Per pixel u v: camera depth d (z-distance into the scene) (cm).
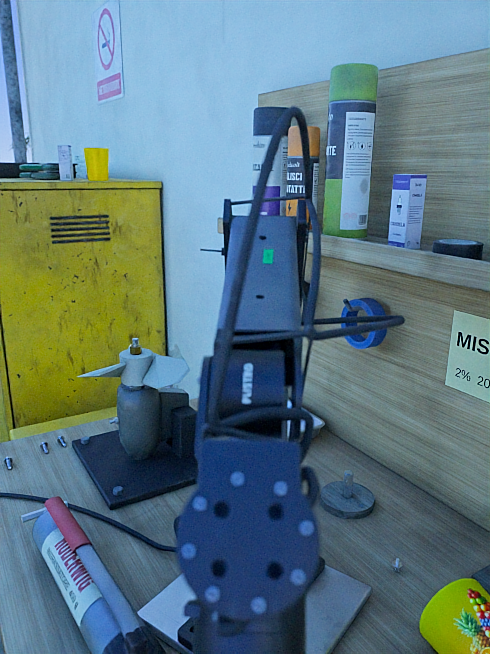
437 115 71.6
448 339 75.2
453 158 70.4
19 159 307.0
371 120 73.4
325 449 95.5
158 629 56.6
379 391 88.6
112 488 81.1
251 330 35.7
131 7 160.2
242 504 22.6
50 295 149.6
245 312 37.6
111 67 181.3
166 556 68.8
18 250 142.4
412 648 55.9
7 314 144.9
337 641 56.1
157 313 168.1
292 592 21.4
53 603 61.2
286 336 33.6
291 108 32.6
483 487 73.7
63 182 143.6
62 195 144.7
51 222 145.0
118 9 168.6
